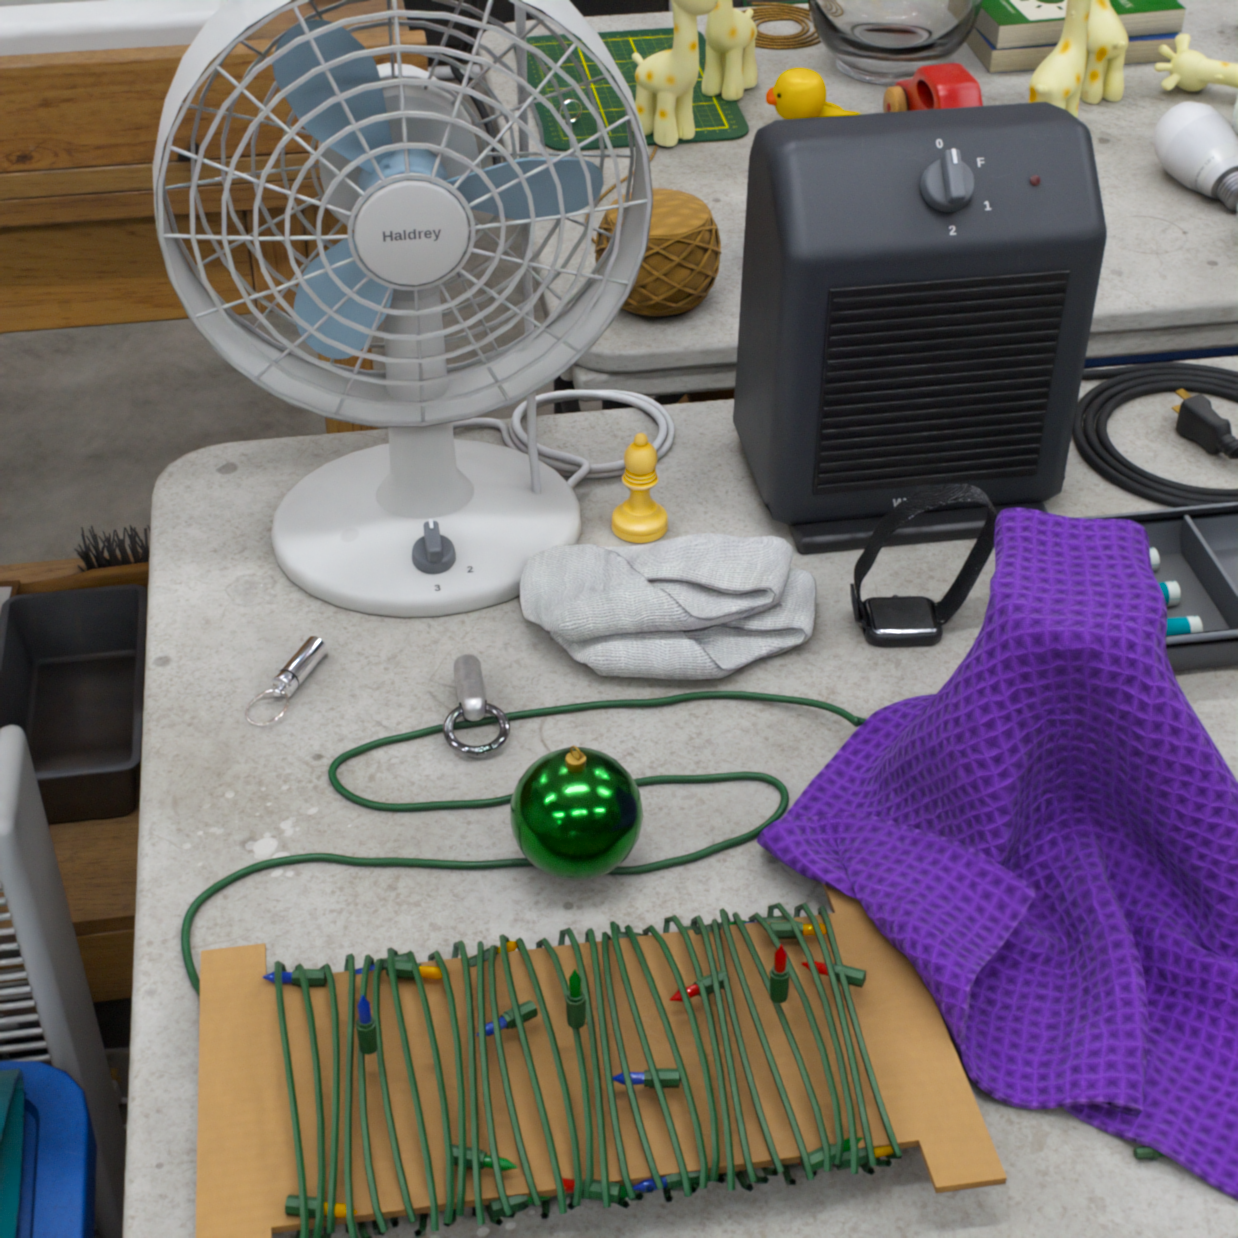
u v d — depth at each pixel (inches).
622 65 69.02
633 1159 32.09
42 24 48.91
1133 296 56.52
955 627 44.68
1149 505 48.42
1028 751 36.34
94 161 48.76
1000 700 35.91
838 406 44.77
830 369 44.17
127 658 76.81
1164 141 61.28
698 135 64.59
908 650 44.03
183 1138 33.74
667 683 43.14
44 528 97.02
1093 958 35.90
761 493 47.39
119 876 67.77
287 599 45.45
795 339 43.73
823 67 69.18
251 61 47.81
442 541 45.16
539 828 36.82
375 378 42.32
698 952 36.01
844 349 43.79
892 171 42.91
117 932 66.80
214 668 43.52
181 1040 35.40
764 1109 32.93
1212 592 45.13
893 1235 32.26
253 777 40.78
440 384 44.45
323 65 37.79
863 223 42.64
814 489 46.23
